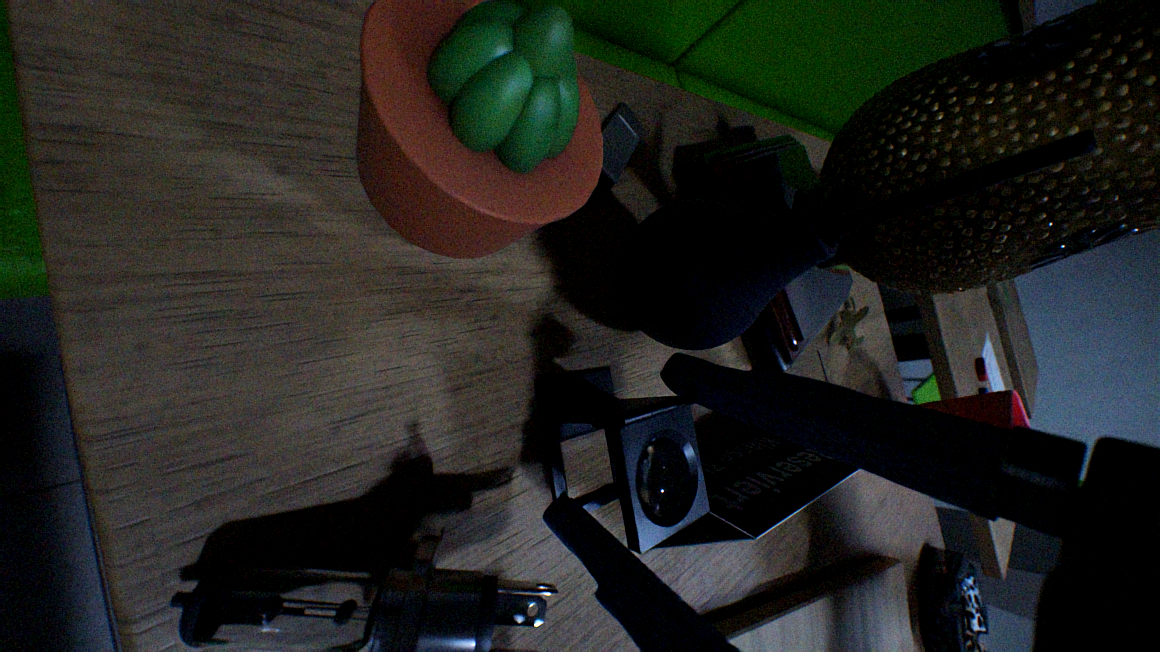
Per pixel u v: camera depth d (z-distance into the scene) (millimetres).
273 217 119
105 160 99
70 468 530
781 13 730
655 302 163
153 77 107
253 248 115
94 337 93
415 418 134
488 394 151
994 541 605
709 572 207
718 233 152
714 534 165
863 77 1034
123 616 88
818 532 281
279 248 119
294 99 128
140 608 90
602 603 101
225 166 114
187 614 84
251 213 116
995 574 607
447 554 132
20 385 515
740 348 261
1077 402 1559
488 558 140
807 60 900
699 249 153
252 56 123
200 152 111
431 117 95
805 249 138
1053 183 154
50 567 504
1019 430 82
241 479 105
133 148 103
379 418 127
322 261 125
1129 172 143
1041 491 76
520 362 162
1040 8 1003
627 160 214
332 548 114
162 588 92
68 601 508
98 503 89
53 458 522
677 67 821
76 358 91
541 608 119
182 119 110
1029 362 1341
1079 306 1518
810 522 277
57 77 96
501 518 146
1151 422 1422
